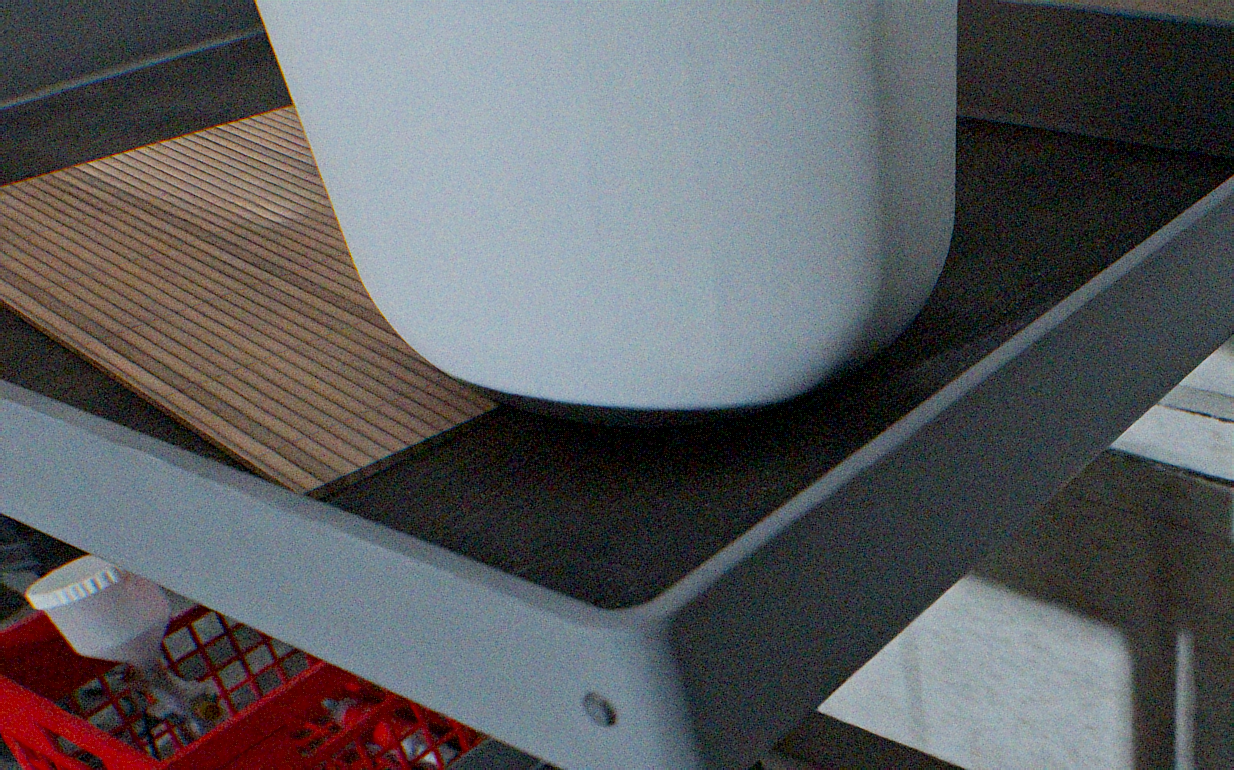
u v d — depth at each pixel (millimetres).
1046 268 601
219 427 511
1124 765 1217
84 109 836
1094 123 729
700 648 337
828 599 375
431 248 429
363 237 448
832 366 483
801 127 418
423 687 385
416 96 393
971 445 413
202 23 929
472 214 415
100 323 586
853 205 446
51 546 1889
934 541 411
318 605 391
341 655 402
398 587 360
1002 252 616
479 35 377
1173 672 1124
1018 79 738
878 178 449
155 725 1457
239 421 514
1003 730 1277
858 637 392
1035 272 598
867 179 446
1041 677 1210
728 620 343
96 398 543
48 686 1427
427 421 508
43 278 626
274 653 1629
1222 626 1070
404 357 550
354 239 455
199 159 744
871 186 449
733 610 343
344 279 612
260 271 622
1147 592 1091
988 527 435
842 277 458
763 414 511
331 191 451
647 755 343
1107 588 1111
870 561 386
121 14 888
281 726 1298
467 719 382
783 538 345
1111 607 1120
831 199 439
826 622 377
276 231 659
